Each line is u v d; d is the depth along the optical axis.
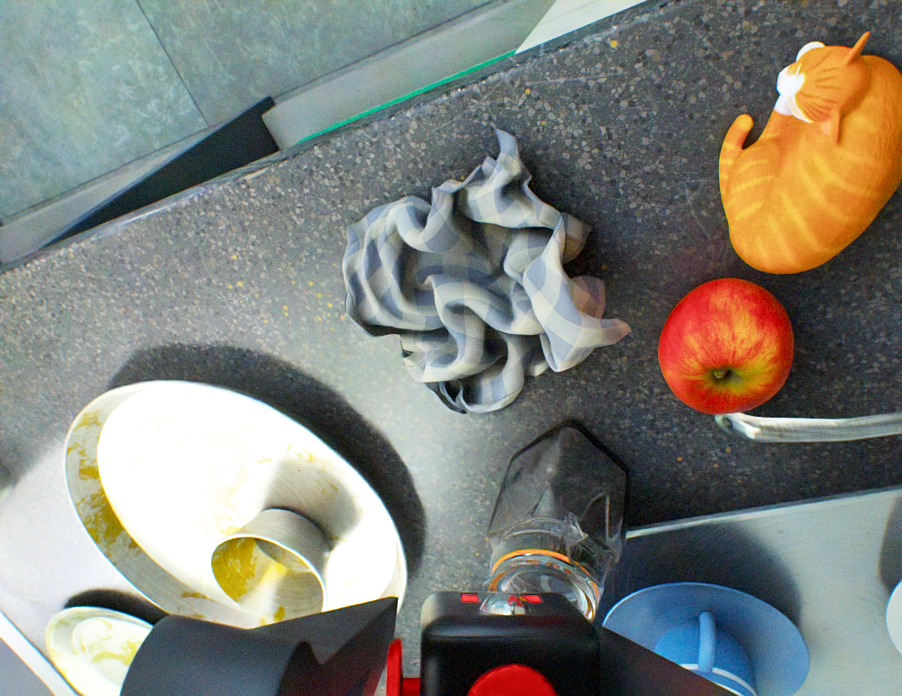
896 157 0.348
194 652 0.105
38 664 0.868
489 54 1.163
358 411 0.556
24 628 0.839
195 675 0.103
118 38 1.369
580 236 0.420
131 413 0.615
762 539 0.523
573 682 0.147
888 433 0.426
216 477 0.629
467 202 0.434
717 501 0.517
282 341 0.540
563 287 0.401
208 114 1.401
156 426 0.616
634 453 0.514
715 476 0.507
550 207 0.408
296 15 1.268
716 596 0.541
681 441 0.500
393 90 1.229
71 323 0.583
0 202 1.630
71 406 0.632
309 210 0.481
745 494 0.508
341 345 0.529
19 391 0.639
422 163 0.446
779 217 0.367
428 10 1.212
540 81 0.406
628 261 0.445
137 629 0.779
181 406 0.597
